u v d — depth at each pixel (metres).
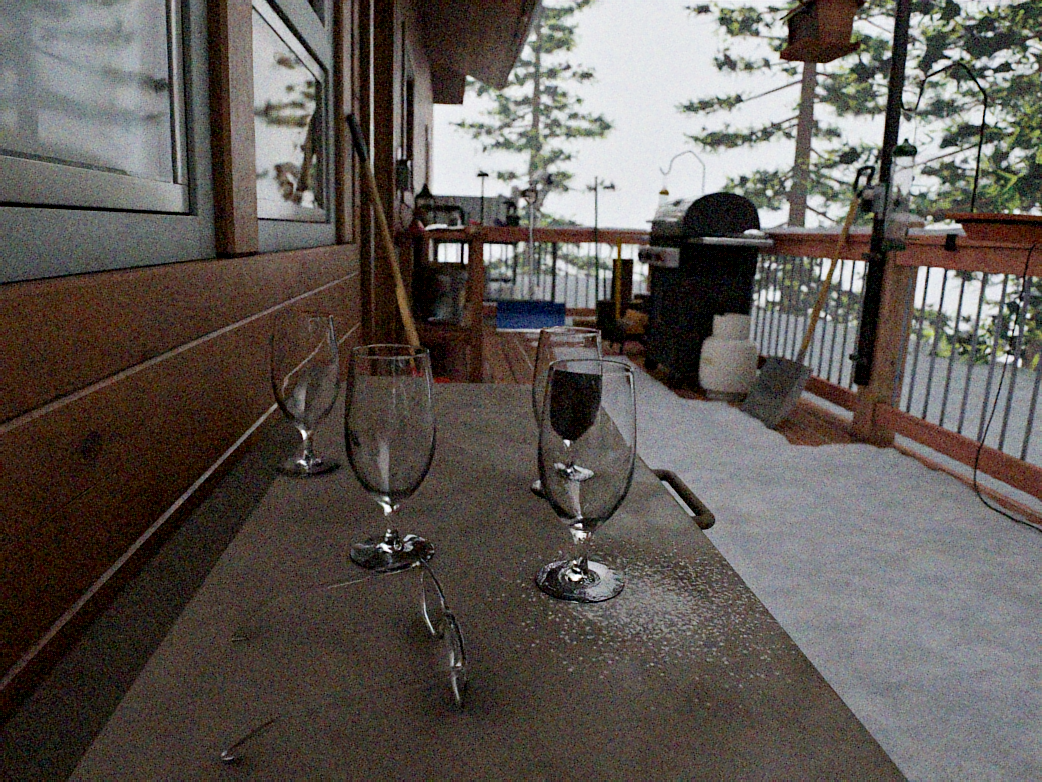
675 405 3.556
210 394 0.976
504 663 0.475
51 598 0.572
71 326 0.605
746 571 1.769
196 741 0.387
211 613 0.521
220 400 1.020
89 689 0.425
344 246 2.207
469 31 6.507
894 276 2.941
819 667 1.362
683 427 3.068
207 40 1.030
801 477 2.461
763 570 1.776
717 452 2.733
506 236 6.473
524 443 0.982
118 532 0.698
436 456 0.913
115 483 0.692
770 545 1.897
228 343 1.055
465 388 1.316
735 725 0.417
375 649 0.485
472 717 0.419
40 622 0.555
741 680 0.462
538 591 0.574
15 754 0.366
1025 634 1.462
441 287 4.030
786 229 3.919
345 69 2.196
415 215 3.944
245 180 1.157
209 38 1.031
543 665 0.474
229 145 1.074
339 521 0.699
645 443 2.843
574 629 0.519
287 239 1.588
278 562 0.607
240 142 1.123
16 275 0.580
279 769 0.370
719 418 3.280
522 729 0.410
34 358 0.548
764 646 0.502
